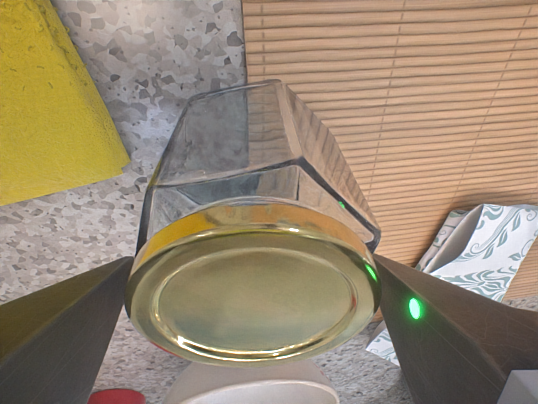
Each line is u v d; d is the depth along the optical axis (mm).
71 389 70
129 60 134
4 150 125
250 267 77
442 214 217
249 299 85
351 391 387
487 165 197
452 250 221
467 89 163
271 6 127
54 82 118
